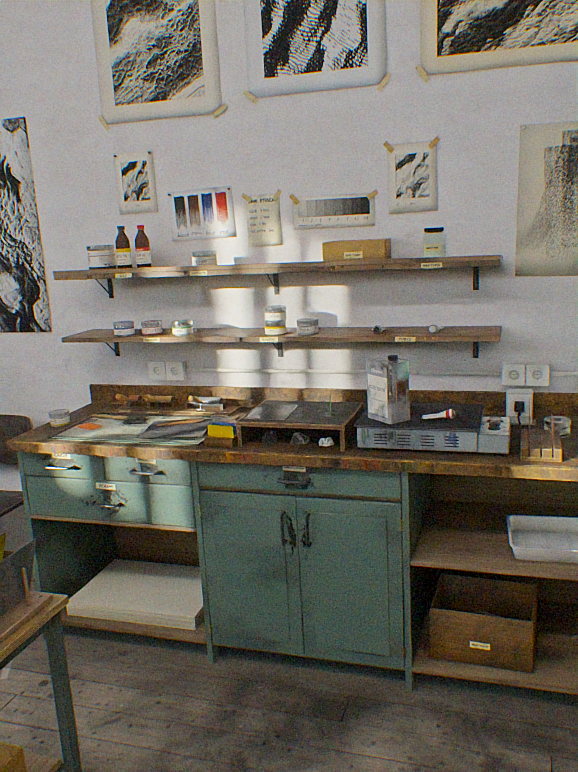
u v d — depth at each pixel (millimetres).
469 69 2675
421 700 2608
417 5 2684
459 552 2584
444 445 2440
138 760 2393
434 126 2762
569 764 2273
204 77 2982
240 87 2950
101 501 2876
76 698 2728
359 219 2925
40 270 3427
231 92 2966
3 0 3175
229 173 3046
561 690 2478
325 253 2787
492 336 2629
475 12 2629
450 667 2618
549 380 2818
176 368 3305
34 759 1752
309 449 2590
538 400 2841
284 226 3027
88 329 3427
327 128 2883
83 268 3360
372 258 2743
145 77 3058
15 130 3301
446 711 2545
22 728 2579
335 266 2744
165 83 3037
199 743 2455
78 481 2887
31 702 2719
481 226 2793
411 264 2658
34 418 3639
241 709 2614
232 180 3049
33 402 3619
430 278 2896
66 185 3289
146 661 2935
